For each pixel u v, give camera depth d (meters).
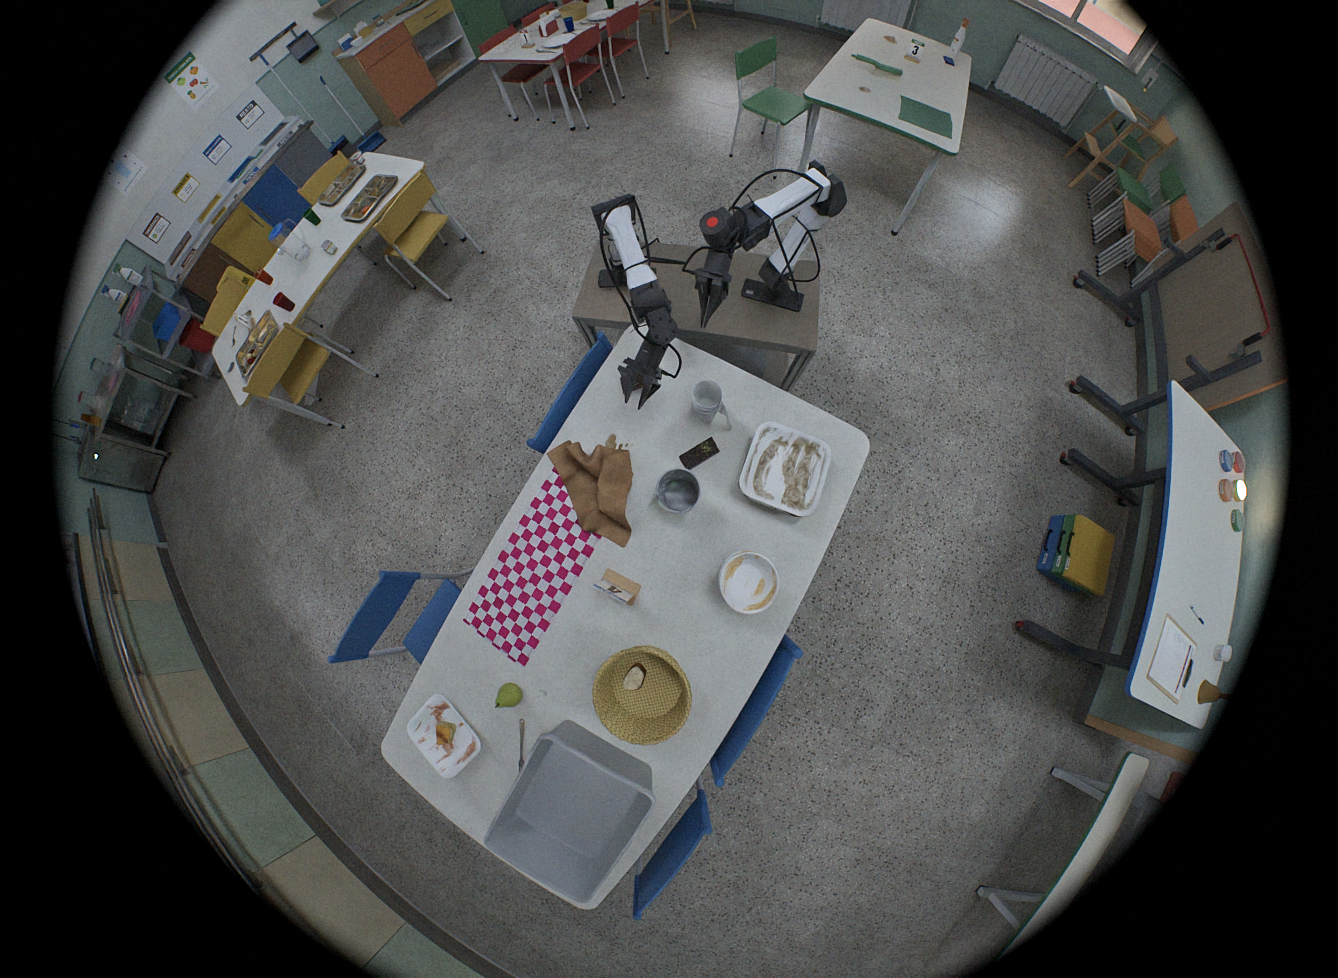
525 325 1.889
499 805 0.727
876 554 1.429
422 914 0.977
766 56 1.641
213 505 1.767
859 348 1.700
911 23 2.175
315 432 1.833
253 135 1.823
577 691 0.816
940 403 1.588
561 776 0.748
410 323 1.980
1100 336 1.607
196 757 0.830
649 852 1.126
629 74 2.610
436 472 1.691
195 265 1.705
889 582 1.390
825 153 2.127
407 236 1.744
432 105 2.855
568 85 2.083
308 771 1.239
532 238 2.076
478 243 2.113
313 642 1.469
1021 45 1.701
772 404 0.990
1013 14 1.570
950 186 1.994
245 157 1.866
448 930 0.952
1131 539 1.227
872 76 1.462
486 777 0.753
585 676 0.826
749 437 0.969
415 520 1.628
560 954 0.926
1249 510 0.602
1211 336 0.840
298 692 1.384
